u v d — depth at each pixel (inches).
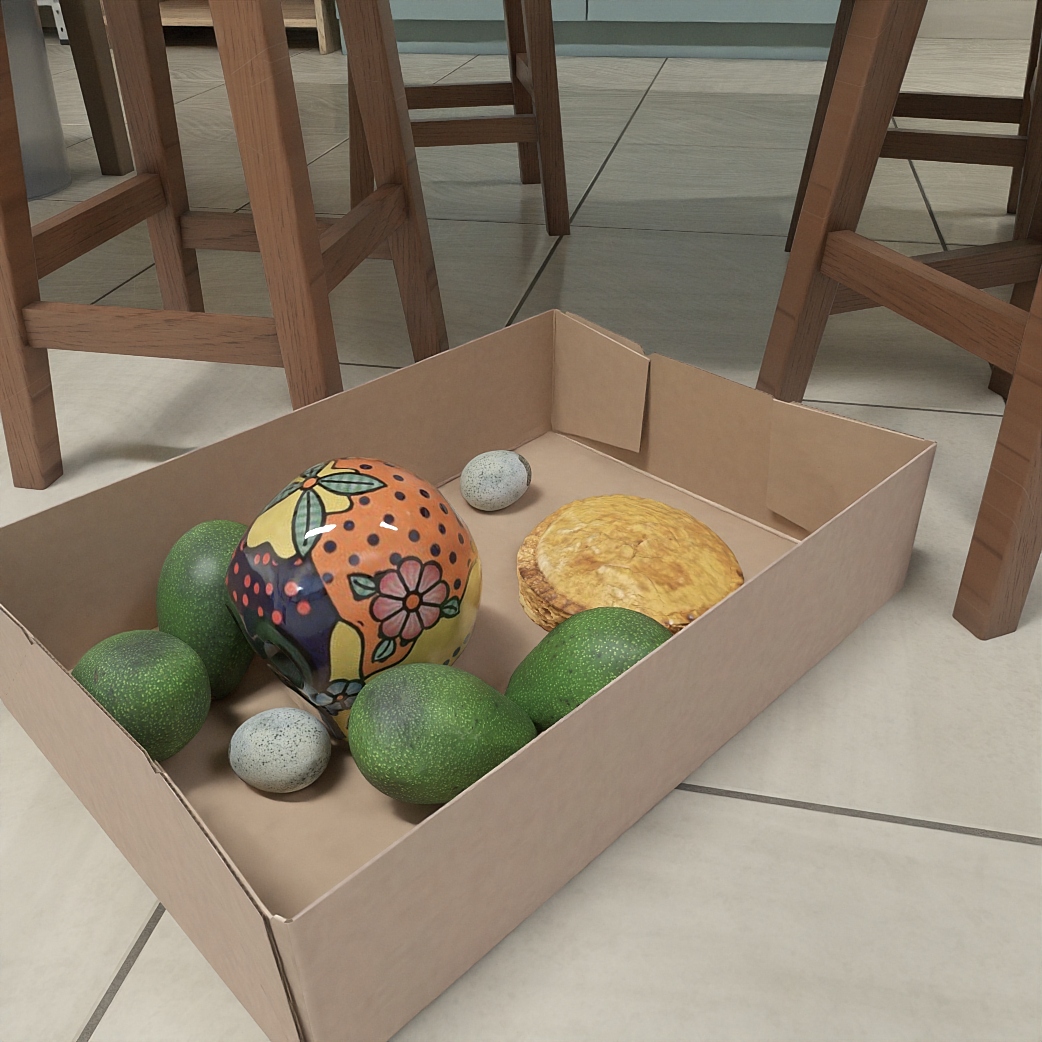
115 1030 15.79
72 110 76.51
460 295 42.35
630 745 17.50
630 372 28.08
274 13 22.57
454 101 53.67
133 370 36.60
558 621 23.11
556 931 17.11
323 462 19.70
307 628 18.01
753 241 47.61
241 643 21.09
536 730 20.94
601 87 80.54
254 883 17.90
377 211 29.43
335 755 20.45
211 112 75.01
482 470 27.24
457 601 19.55
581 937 17.01
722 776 19.94
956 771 19.94
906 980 16.26
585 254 46.49
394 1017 15.33
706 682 18.74
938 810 19.14
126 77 31.14
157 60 31.13
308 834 18.79
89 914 17.56
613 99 76.40
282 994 13.68
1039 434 20.93
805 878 17.92
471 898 15.61
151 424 33.01
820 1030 15.59
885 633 23.51
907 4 23.50
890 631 23.57
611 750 17.06
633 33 91.48
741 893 17.68
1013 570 22.46
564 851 17.26
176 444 31.83
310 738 19.06
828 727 21.01
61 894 17.91
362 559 18.19
